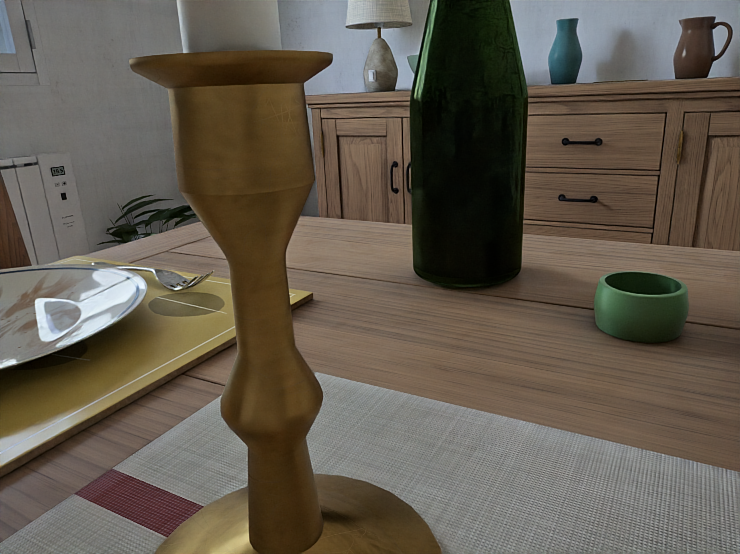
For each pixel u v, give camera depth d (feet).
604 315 1.087
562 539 0.608
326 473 0.729
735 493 0.664
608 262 1.522
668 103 4.908
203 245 1.875
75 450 0.805
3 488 0.732
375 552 0.550
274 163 0.399
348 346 1.094
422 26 7.315
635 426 0.805
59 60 6.697
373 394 0.911
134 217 7.507
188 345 1.088
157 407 0.907
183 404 0.912
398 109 6.121
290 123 0.404
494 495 0.677
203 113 0.383
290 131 0.404
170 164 8.290
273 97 0.390
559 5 6.493
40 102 6.560
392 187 6.316
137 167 7.803
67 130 6.877
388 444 0.782
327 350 1.081
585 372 0.959
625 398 0.876
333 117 6.534
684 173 5.004
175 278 1.446
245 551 0.528
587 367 0.975
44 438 0.808
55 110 6.722
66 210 6.610
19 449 0.785
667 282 1.121
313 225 2.088
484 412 0.848
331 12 7.865
